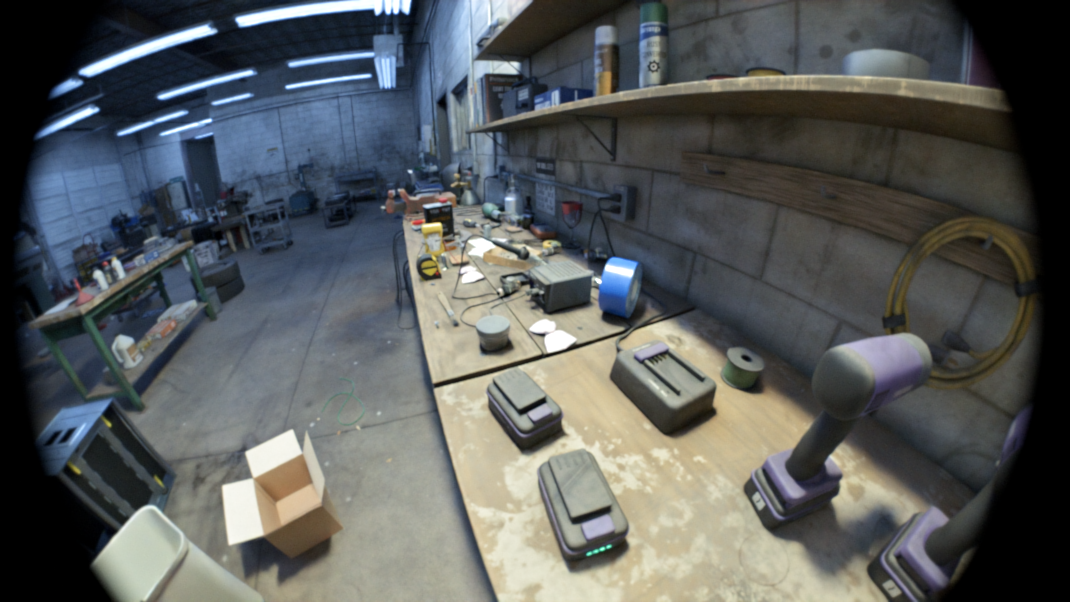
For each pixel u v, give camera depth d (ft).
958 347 0.722
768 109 1.436
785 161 1.642
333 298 9.292
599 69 2.324
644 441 1.409
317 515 2.827
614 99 1.980
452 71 9.855
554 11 2.722
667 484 1.181
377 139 27.749
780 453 0.980
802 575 0.694
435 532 3.274
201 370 5.661
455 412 1.624
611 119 3.193
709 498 1.086
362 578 2.617
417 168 19.640
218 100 17.436
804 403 1.470
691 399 1.404
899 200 1.008
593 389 1.769
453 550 3.076
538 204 5.441
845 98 0.806
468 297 2.834
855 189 1.225
